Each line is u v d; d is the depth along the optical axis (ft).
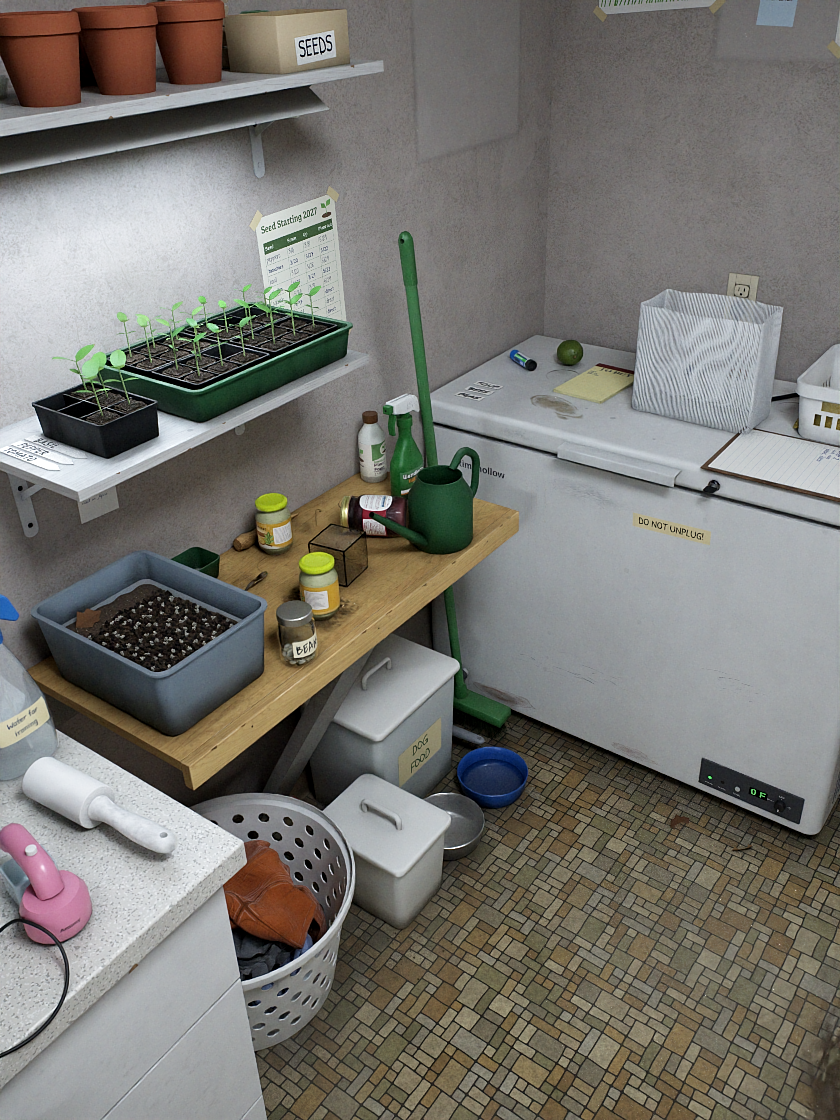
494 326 8.264
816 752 6.861
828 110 6.870
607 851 7.311
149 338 5.374
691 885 7.026
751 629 6.736
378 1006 6.310
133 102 3.942
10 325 4.751
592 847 7.347
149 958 3.663
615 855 7.276
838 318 7.414
